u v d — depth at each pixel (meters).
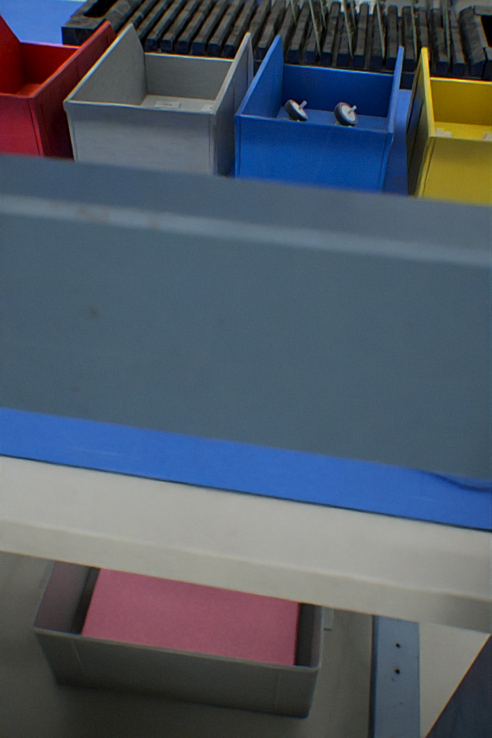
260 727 1.061
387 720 0.956
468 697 0.350
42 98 0.479
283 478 0.332
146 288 0.203
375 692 0.984
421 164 0.462
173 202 0.192
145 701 1.085
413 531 0.315
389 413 0.223
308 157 0.463
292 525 0.316
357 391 0.218
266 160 0.471
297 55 0.674
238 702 1.051
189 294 0.202
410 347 0.201
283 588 0.315
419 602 0.303
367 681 1.115
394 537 0.312
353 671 1.126
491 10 0.757
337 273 0.187
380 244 0.181
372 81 0.601
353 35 0.713
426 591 0.295
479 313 0.189
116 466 0.335
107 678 1.055
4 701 1.080
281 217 0.187
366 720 1.072
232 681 0.994
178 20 0.726
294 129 0.451
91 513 0.318
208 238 0.186
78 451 0.341
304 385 0.220
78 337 0.223
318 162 0.464
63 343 0.226
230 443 0.347
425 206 0.193
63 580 1.083
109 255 0.196
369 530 0.315
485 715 0.318
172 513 0.319
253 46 0.690
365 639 1.165
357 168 0.461
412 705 0.971
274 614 1.156
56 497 0.324
